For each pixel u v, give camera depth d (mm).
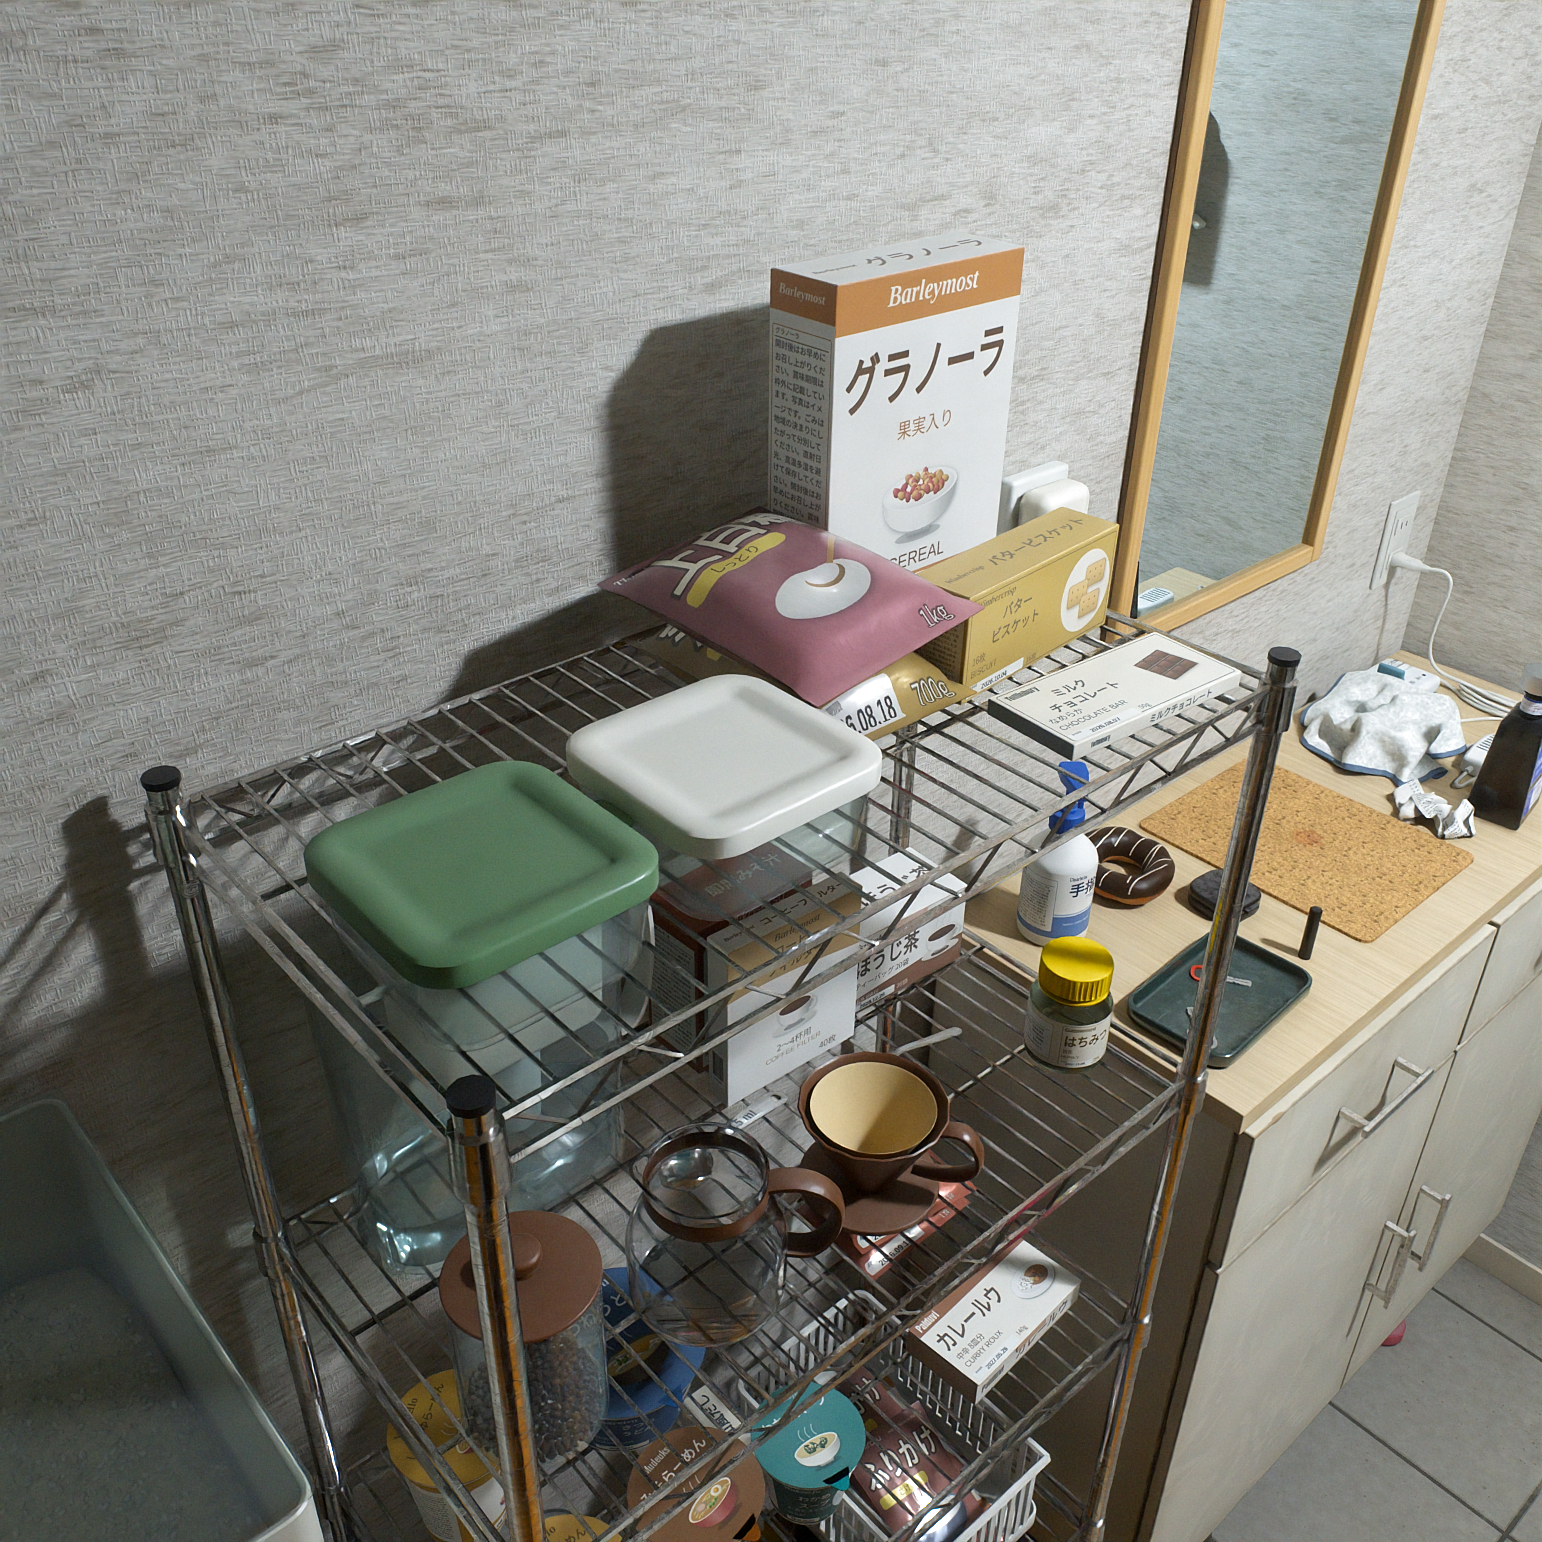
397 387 847
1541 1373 2116
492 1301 655
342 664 898
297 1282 995
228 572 824
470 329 864
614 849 678
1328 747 1758
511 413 907
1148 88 1188
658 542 1031
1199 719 1706
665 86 886
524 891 654
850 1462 1090
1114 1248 1443
